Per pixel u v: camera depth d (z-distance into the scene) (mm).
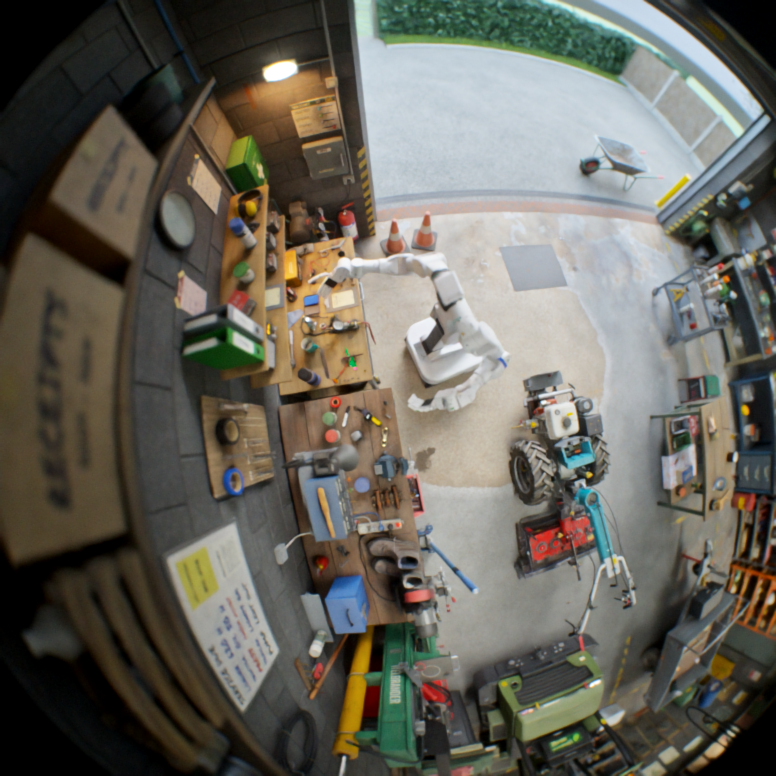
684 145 3401
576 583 2396
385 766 1188
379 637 2327
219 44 580
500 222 2925
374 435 1763
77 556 225
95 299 305
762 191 1208
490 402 2656
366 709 1418
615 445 2599
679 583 2317
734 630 1598
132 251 386
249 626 848
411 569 1512
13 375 139
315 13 589
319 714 948
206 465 964
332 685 1278
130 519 328
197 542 770
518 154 3116
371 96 3310
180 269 915
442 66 3533
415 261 1407
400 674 1296
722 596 1652
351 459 1193
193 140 858
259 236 1276
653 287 2864
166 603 322
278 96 1106
